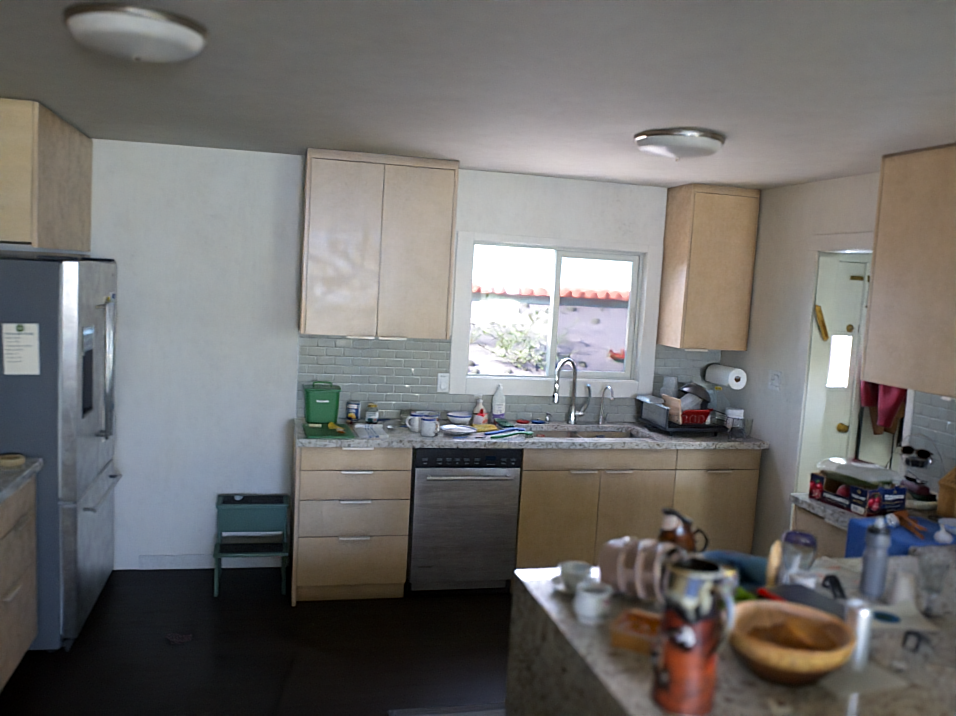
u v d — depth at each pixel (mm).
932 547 2926
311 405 4642
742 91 2607
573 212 5093
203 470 4740
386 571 4430
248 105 3296
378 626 4147
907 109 2691
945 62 2136
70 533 3572
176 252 4575
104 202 4457
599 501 4681
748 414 5097
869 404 5613
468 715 3332
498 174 4956
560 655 2074
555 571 2491
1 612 3069
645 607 2245
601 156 4112
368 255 4500
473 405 5070
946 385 3177
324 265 4451
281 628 4054
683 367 5380
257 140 4205
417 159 4505
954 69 2193
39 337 3456
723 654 1973
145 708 3236
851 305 5641
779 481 4761
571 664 1998
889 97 2550
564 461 4603
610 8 1900
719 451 4828
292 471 4846
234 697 3369
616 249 5170
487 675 3693
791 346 4692
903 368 3404
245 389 4746
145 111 3534
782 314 4785
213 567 4802
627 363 5348
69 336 3484
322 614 4252
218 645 3827
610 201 5142
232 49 2445
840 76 2350
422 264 4576
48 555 3560
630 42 2158
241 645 3842
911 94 2493
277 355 4768
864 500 3302
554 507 4619
